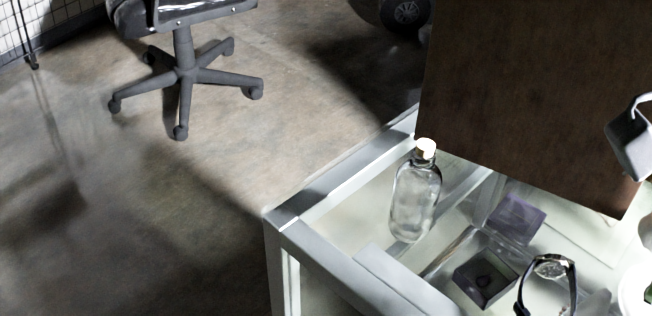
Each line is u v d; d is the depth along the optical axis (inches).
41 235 63.62
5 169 71.55
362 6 109.80
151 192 70.39
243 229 67.03
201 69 83.56
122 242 64.13
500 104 19.96
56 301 56.98
